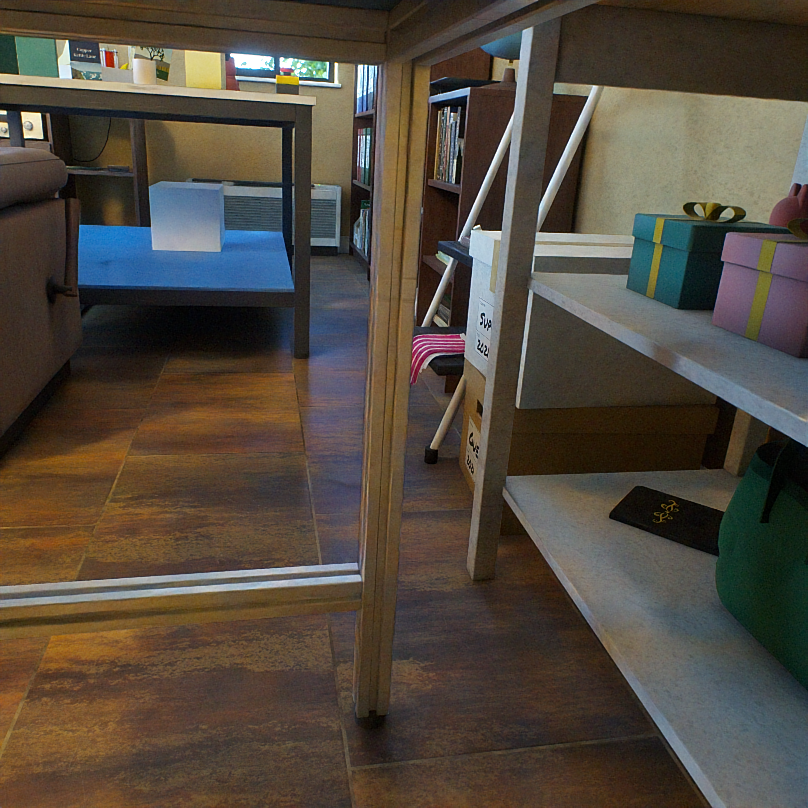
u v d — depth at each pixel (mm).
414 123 631
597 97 1410
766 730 670
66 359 1884
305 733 861
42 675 927
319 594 787
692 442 1307
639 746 871
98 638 1000
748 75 980
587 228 1919
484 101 1819
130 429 1703
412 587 1158
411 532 1323
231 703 900
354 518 1361
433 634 1050
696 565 938
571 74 936
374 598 805
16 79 1897
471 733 876
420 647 1021
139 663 958
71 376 2040
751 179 1274
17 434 1610
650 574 911
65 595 751
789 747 652
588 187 1910
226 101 2018
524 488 1125
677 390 1279
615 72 945
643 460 1309
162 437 1669
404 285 682
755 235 733
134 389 1967
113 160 4186
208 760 816
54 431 1667
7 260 1448
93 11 560
